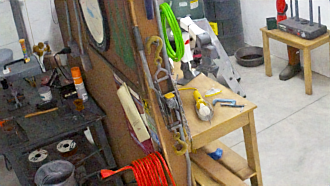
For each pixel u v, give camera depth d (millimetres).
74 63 2994
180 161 1920
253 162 2552
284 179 3021
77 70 2536
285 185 2954
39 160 2792
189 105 2458
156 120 1793
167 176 1949
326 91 4256
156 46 1735
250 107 2412
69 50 2672
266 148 3415
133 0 1627
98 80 2465
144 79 1740
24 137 2119
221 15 5046
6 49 4149
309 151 3339
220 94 2572
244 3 5354
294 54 4562
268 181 3008
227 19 5069
